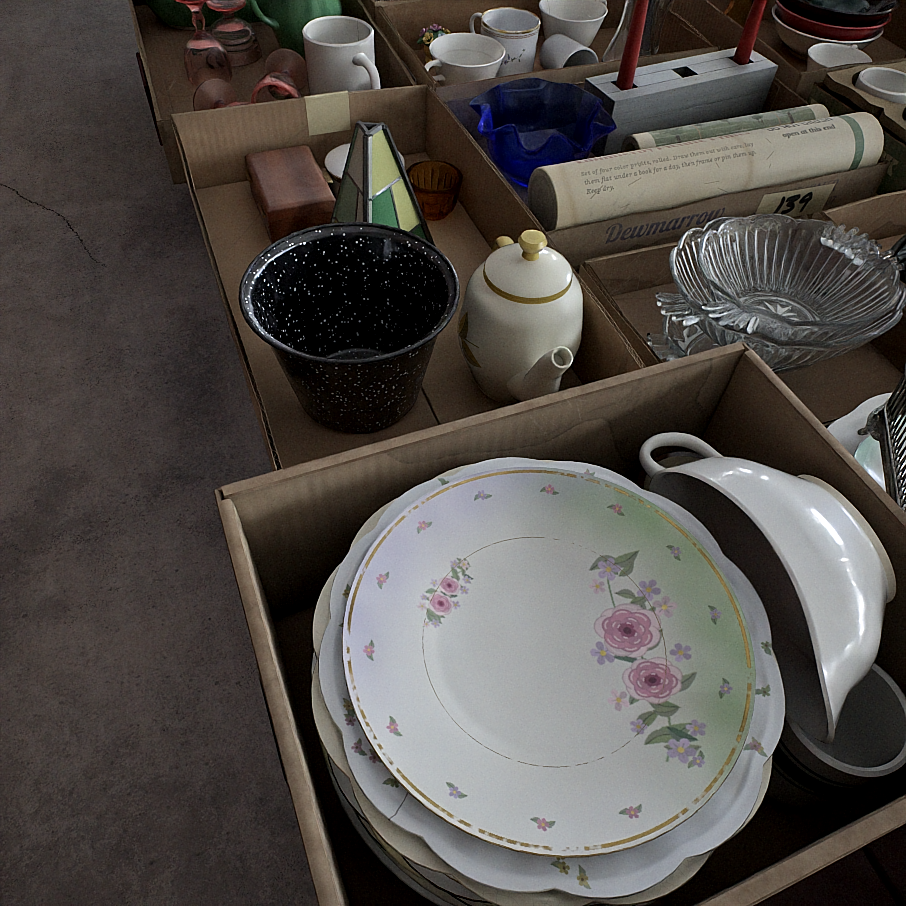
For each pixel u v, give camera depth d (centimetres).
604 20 114.7
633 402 47.2
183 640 133.1
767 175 77.8
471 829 30.1
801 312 74.4
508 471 41.8
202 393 170.6
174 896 108.4
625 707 35.2
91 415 165.0
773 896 42.3
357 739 33.0
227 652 132.0
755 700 34.9
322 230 60.1
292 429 61.4
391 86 95.4
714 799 32.1
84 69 265.7
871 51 113.8
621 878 29.9
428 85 84.0
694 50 97.2
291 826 114.9
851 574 36.6
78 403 167.0
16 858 110.6
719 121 84.4
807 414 44.1
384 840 31.0
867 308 71.7
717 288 76.3
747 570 45.7
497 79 90.0
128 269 197.1
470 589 38.9
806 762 39.6
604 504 41.1
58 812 114.7
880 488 40.9
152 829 113.8
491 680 35.8
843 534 38.2
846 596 36.0
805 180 80.2
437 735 33.3
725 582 37.8
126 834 113.2
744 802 31.9
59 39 279.7
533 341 56.6
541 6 105.9
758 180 77.8
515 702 35.2
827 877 43.1
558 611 38.3
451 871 30.3
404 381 56.6
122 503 150.8
